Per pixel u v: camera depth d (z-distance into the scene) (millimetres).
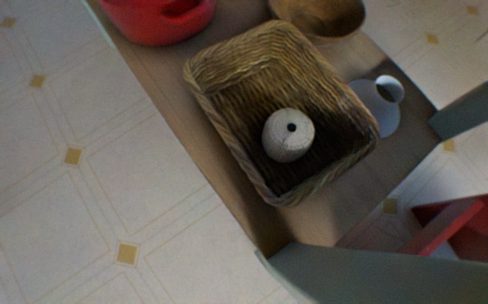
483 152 714
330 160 435
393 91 437
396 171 444
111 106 692
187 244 599
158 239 598
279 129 368
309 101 451
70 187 620
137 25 421
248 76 478
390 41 819
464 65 813
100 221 601
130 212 613
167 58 488
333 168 359
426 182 675
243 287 577
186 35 481
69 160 641
